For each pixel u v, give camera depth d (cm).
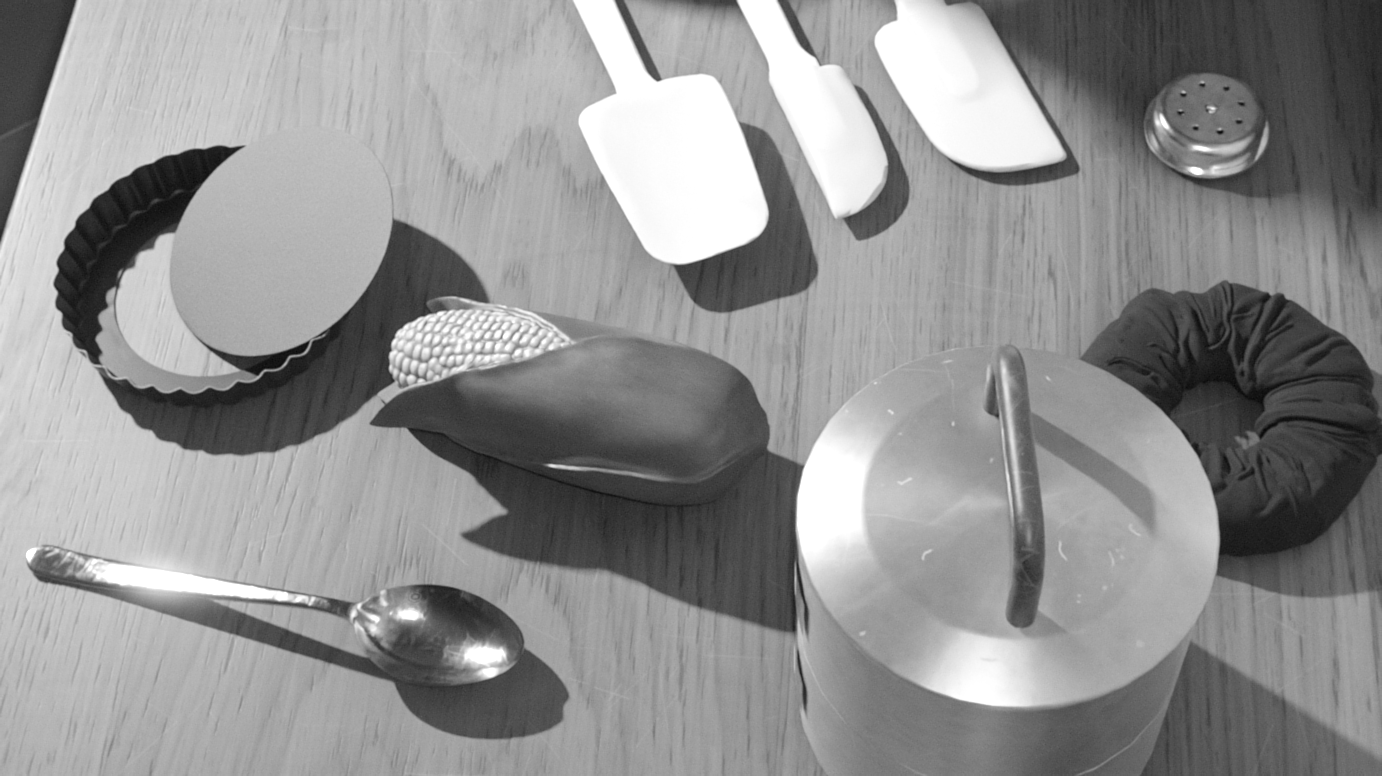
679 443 76.4
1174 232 86.8
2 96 149.9
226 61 93.4
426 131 90.9
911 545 65.0
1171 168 88.6
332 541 80.6
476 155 90.2
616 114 88.9
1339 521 79.6
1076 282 85.7
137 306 86.6
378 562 80.0
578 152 90.1
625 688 77.0
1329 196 87.5
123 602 79.5
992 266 86.2
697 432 76.4
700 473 76.8
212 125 91.5
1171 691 69.7
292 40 93.9
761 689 76.8
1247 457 78.8
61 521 81.4
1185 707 75.9
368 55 93.3
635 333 78.7
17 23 153.5
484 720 76.5
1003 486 65.9
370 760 75.8
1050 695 62.9
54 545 80.9
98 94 92.7
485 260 87.3
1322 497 77.8
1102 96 90.7
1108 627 63.6
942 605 64.0
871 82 91.6
